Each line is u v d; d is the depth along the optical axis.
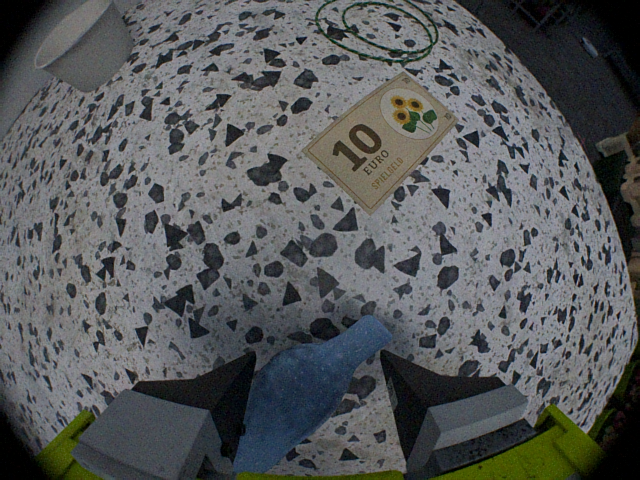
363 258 0.152
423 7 0.186
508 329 0.150
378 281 0.151
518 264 0.156
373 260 0.152
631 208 0.703
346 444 0.137
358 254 0.152
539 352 0.148
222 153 0.156
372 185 0.155
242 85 0.163
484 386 0.064
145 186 0.152
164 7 0.177
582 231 0.163
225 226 0.151
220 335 0.143
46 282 0.138
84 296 0.140
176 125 0.158
